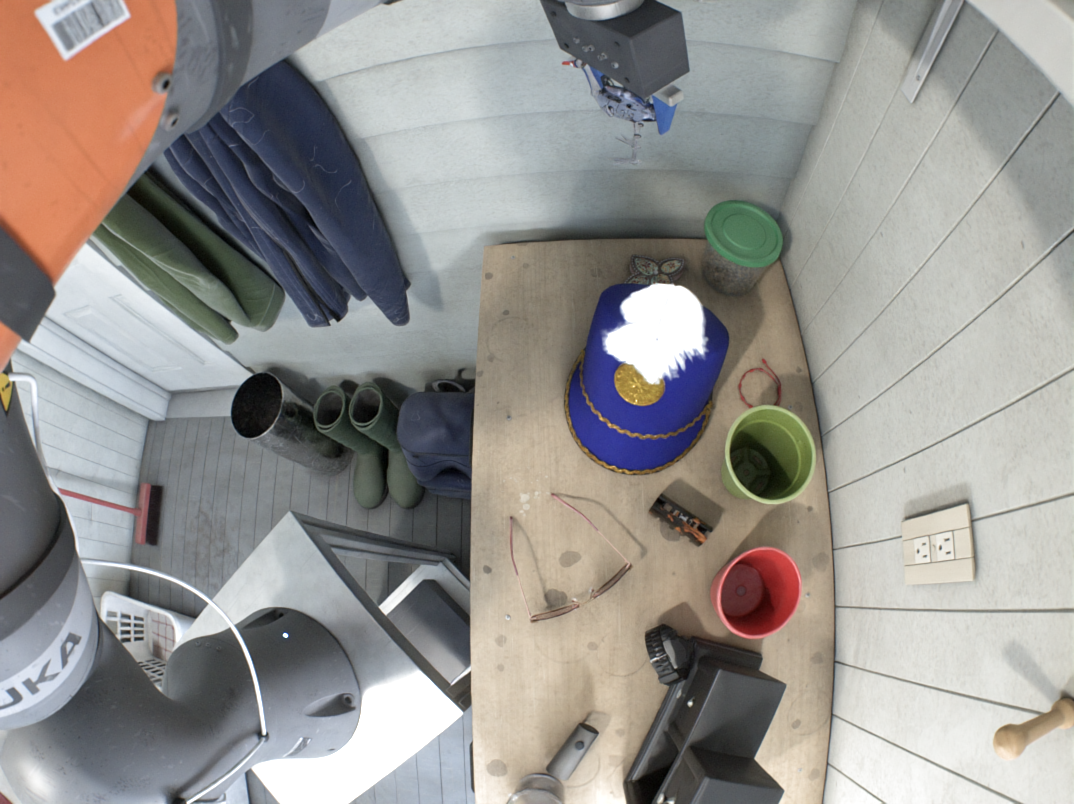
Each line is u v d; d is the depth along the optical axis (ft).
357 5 0.450
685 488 2.055
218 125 1.311
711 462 2.082
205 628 1.924
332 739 1.600
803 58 1.411
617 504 2.061
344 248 2.143
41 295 0.232
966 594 0.948
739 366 2.220
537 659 1.861
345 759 1.677
